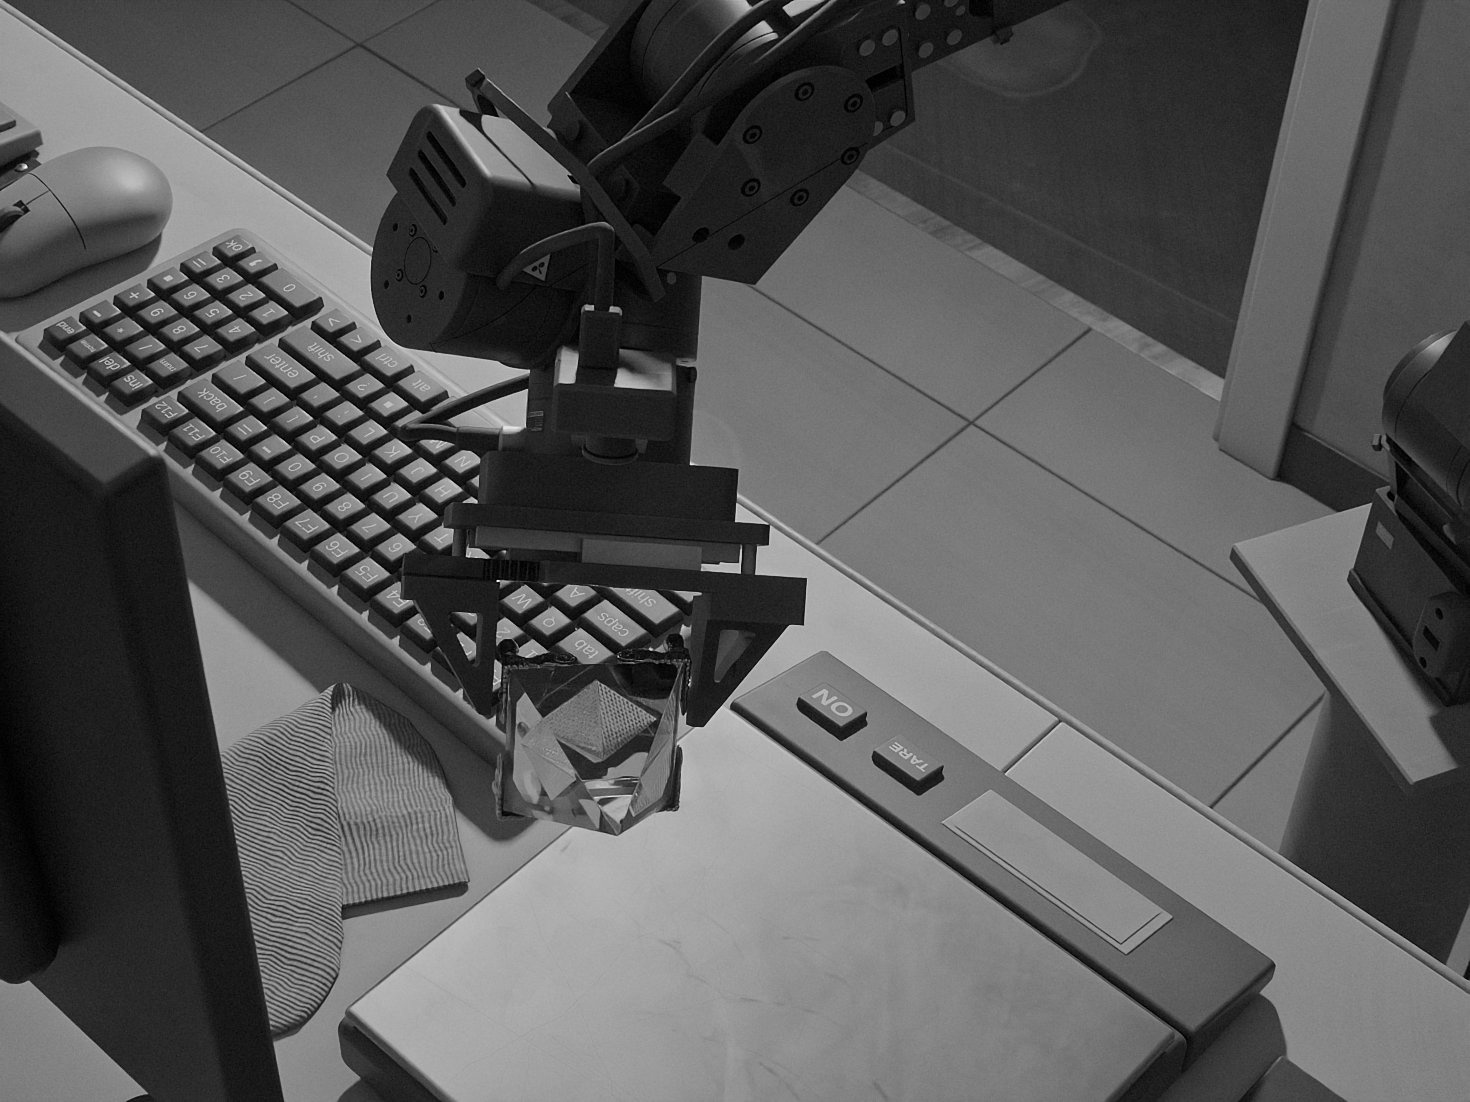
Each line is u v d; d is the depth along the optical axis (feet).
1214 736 7.438
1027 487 8.130
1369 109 7.154
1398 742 4.183
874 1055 2.983
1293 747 7.417
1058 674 7.586
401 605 3.518
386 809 3.357
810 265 8.855
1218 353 8.596
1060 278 8.843
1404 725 4.209
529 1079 2.948
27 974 2.524
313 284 4.038
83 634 2.032
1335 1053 3.157
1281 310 7.755
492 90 2.696
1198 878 3.336
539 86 9.526
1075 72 9.680
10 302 4.054
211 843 2.194
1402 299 7.455
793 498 8.068
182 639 2.016
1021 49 9.773
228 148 9.218
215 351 3.878
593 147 2.722
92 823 2.276
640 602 3.552
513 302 2.698
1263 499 8.120
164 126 4.378
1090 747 3.483
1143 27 9.895
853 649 3.595
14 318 4.028
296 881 3.269
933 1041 2.998
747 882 3.149
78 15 9.757
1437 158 7.099
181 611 1.997
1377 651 4.321
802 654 3.586
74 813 2.297
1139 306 8.752
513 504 2.771
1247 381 8.016
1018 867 3.225
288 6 9.838
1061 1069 2.977
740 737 3.309
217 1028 2.362
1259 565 4.452
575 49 9.694
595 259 2.655
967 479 8.147
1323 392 7.871
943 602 7.775
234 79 9.505
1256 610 7.789
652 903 3.124
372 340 3.918
